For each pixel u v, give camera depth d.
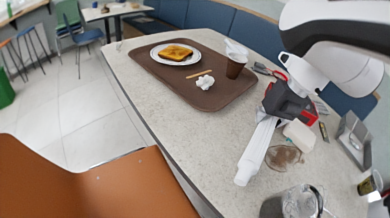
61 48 1.713
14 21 0.735
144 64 0.476
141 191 0.479
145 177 0.515
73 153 0.894
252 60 0.659
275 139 0.357
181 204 0.473
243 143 0.333
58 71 1.498
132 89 0.390
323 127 0.418
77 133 1.011
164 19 1.747
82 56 1.809
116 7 1.294
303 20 0.109
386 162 0.506
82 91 1.329
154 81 0.428
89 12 1.158
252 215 0.227
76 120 1.088
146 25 1.660
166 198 0.479
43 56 1.510
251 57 0.683
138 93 0.384
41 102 1.108
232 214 0.226
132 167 0.530
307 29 0.106
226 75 0.496
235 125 0.366
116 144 1.039
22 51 1.125
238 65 0.442
